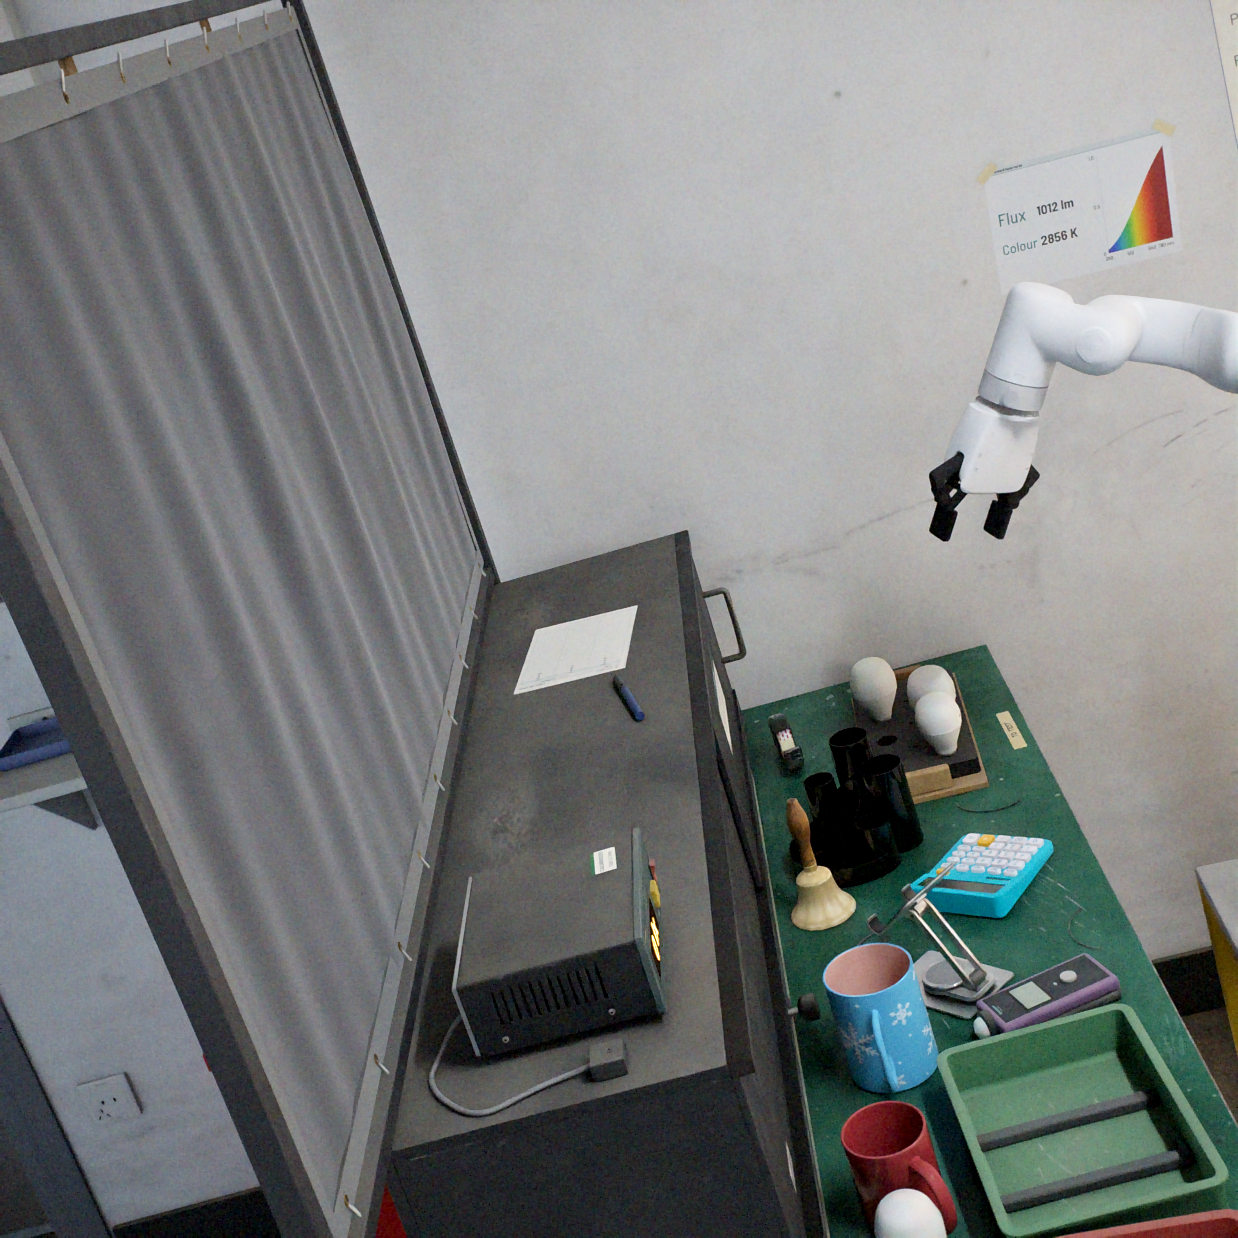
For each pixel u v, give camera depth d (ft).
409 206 8.764
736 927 5.531
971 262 8.858
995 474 7.093
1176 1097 5.651
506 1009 5.175
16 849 9.970
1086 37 8.505
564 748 7.068
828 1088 6.466
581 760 6.920
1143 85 8.580
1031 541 9.353
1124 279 8.889
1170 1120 5.805
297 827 4.937
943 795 8.097
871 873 7.620
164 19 5.839
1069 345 6.755
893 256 8.847
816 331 8.973
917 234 8.811
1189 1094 5.921
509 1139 4.969
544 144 8.664
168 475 4.646
